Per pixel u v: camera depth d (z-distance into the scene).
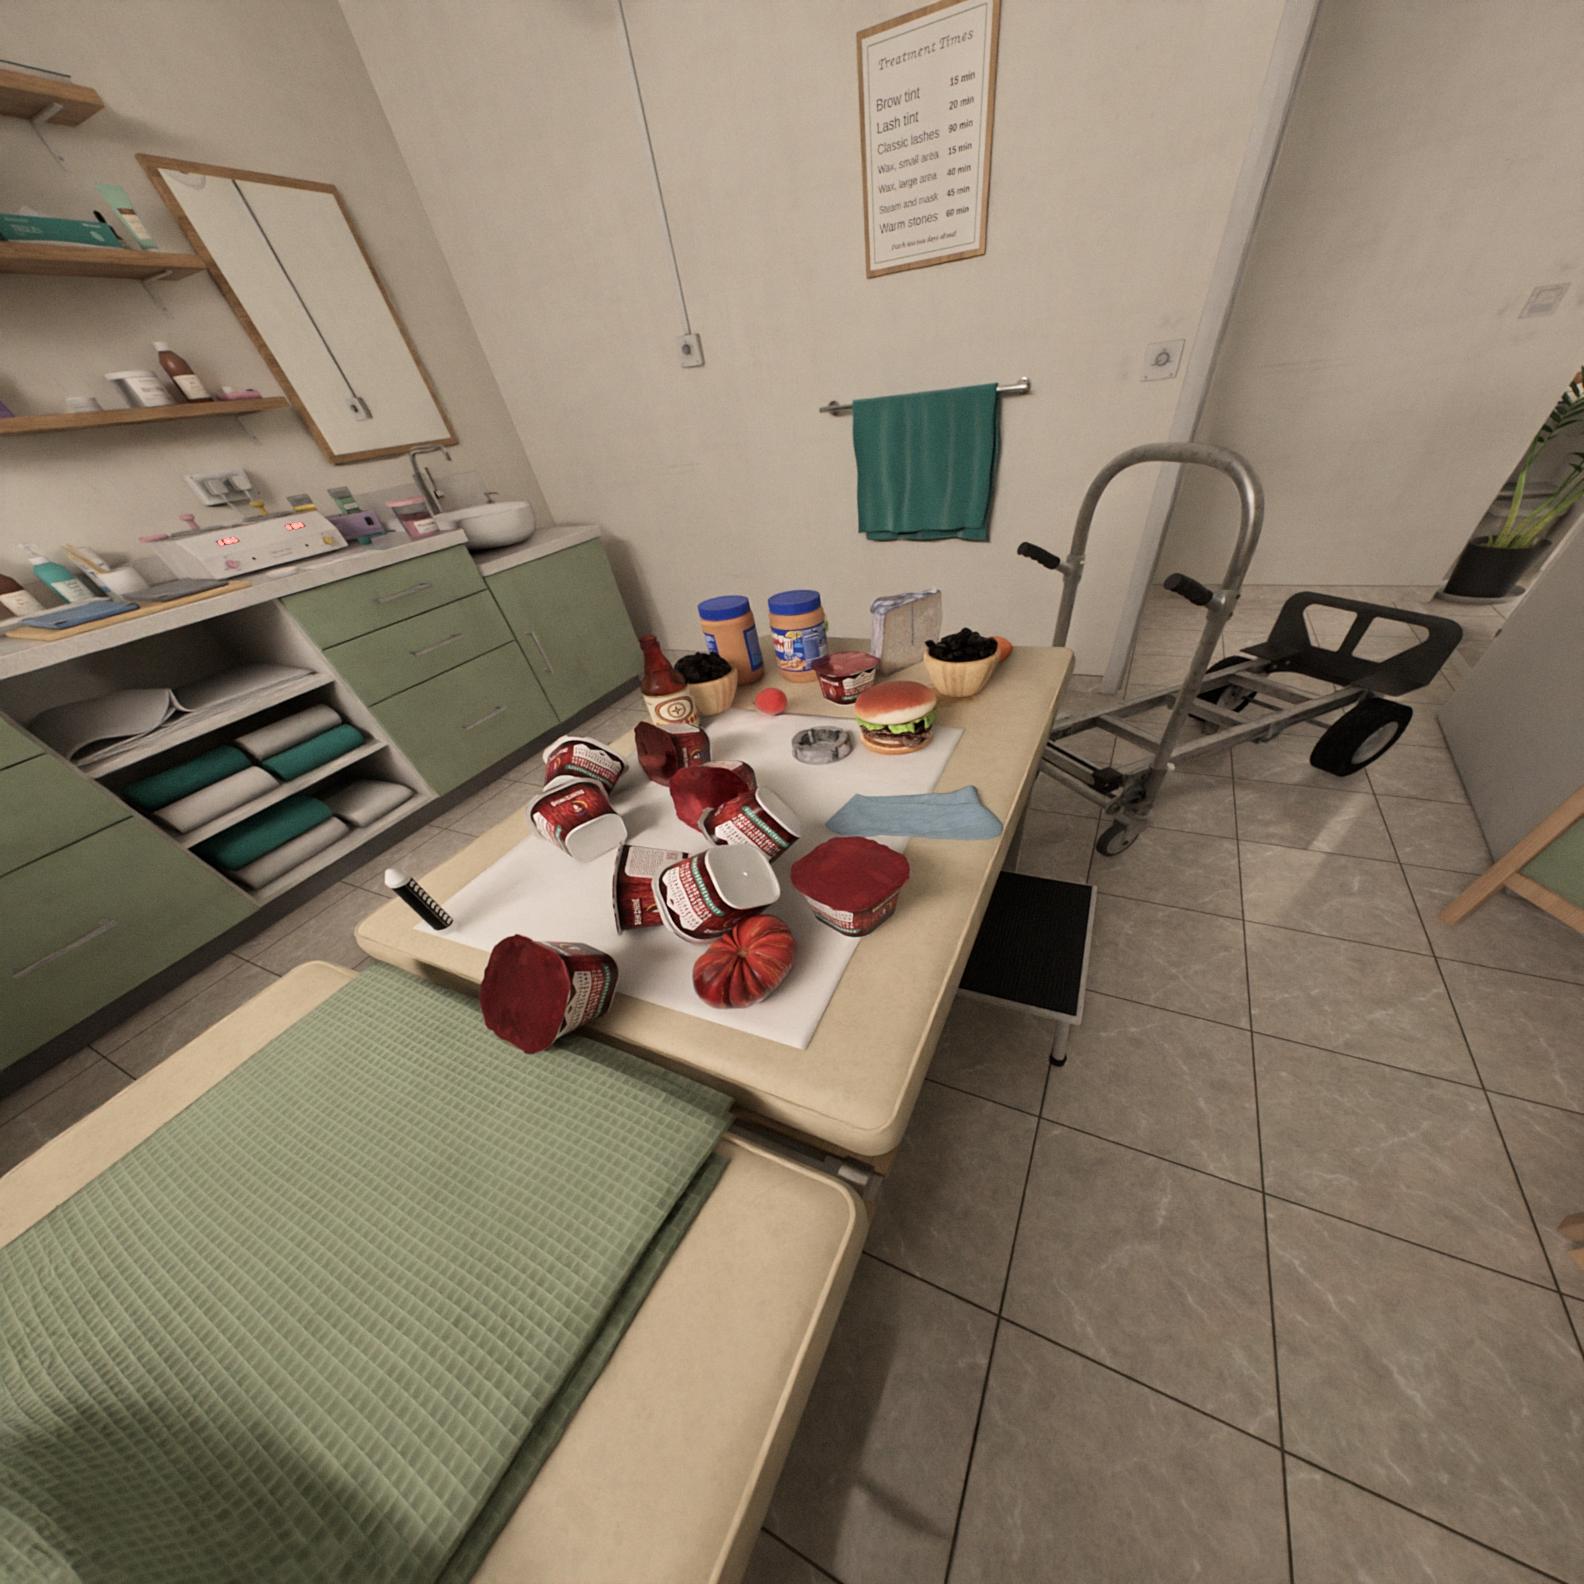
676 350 2.003
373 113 1.821
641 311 1.960
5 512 1.406
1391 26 1.713
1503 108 1.735
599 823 0.697
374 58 1.757
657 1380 0.339
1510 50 1.670
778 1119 0.489
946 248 1.561
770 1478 0.317
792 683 1.099
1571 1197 0.872
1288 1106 1.015
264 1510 0.294
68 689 1.547
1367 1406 0.730
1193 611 2.818
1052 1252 0.889
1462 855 1.420
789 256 1.709
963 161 1.441
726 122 1.563
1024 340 1.640
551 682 2.296
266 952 1.624
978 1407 0.767
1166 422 1.646
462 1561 0.289
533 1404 0.319
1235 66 1.213
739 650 1.057
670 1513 0.298
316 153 1.730
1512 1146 0.932
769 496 2.237
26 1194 0.471
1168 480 1.722
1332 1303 0.809
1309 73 1.816
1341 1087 1.030
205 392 1.587
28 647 1.177
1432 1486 0.675
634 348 2.050
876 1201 0.970
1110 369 1.614
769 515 2.291
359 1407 0.326
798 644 1.031
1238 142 1.277
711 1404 0.328
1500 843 1.383
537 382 2.274
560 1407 0.330
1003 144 1.406
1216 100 1.250
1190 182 1.339
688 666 0.964
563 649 2.309
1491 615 2.429
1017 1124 1.042
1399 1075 1.036
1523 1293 0.795
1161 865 1.506
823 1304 0.363
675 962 0.586
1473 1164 0.918
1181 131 1.295
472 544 2.063
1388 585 2.615
